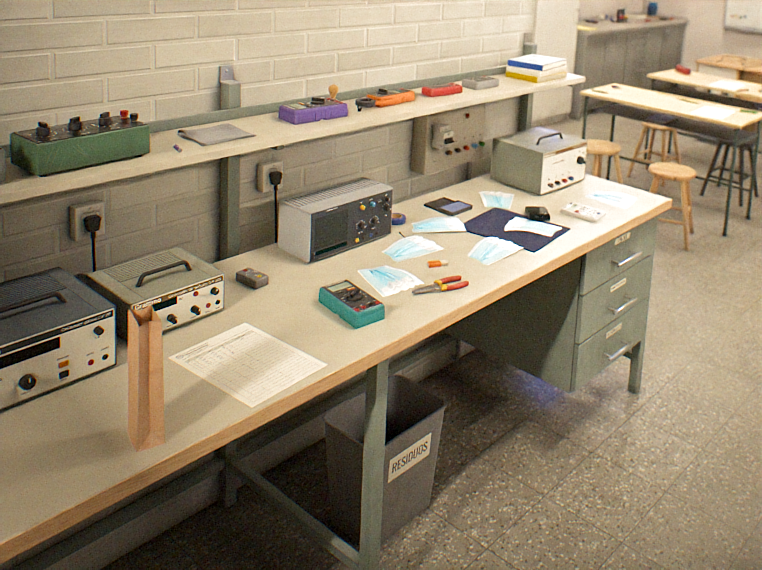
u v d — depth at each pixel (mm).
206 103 2247
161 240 2201
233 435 1575
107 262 2086
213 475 2467
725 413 3148
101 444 1484
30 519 1295
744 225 5258
